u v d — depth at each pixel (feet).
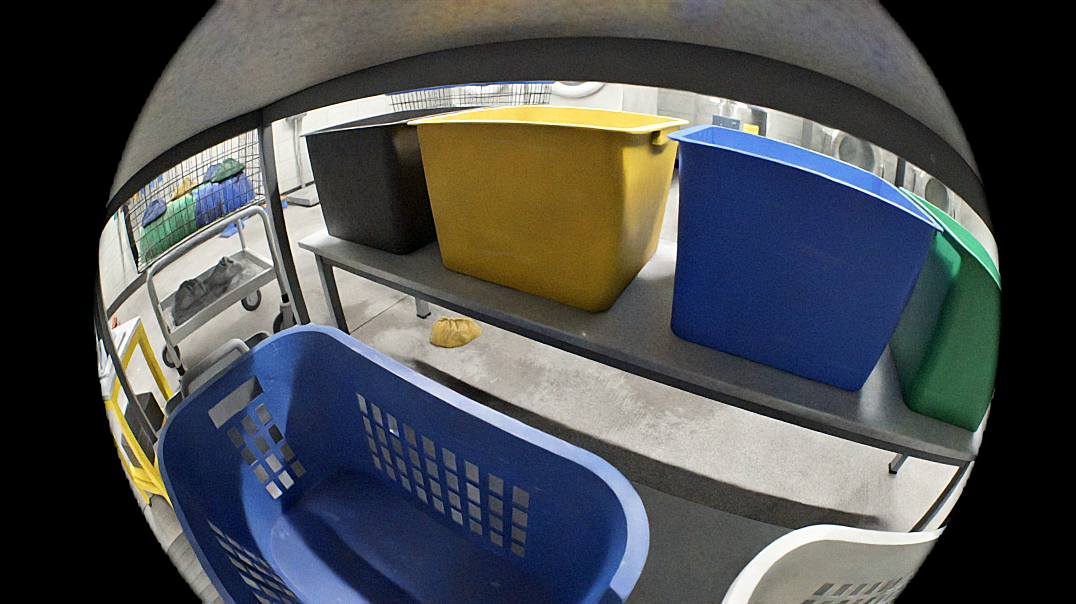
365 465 1.996
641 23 0.726
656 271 2.621
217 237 8.184
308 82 1.482
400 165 2.418
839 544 0.781
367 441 1.867
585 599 1.019
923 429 1.219
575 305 2.204
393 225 2.656
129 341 1.690
